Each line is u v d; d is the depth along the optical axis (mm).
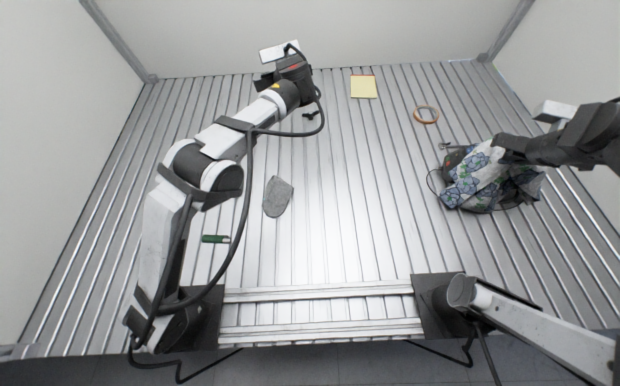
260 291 507
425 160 702
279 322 502
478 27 829
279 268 559
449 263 549
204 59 888
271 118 366
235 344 492
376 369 1028
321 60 914
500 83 859
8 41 517
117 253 593
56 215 593
